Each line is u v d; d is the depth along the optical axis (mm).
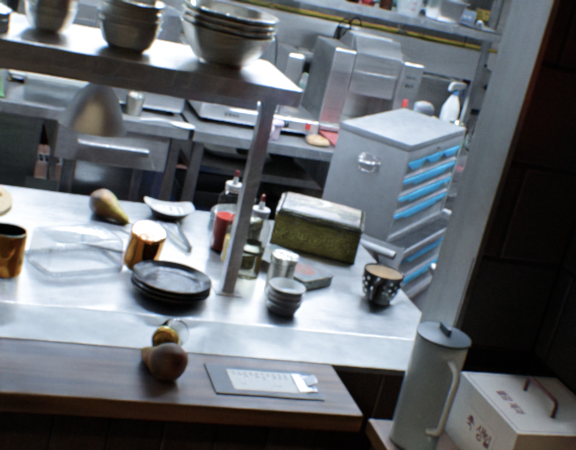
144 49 2000
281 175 4825
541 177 2046
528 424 1831
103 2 1965
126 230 2521
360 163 3423
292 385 1928
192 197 3979
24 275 2127
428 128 3678
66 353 1848
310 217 2649
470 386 1945
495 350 2167
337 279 2540
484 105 2110
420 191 3597
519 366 2200
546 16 1929
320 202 2760
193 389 1831
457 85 4926
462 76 4848
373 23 7186
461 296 2105
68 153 3764
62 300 2055
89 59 1895
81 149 3772
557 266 2140
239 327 2128
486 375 1994
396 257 3414
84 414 1726
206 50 2034
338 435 2134
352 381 2095
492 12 4777
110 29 1964
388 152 3372
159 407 1761
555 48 1951
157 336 1915
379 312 2395
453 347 1830
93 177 4662
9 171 4588
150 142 3835
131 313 2074
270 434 2086
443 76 6968
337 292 2455
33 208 2515
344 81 4289
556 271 2139
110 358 1869
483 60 4843
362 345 2188
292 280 2283
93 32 2115
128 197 4584
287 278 2322
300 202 2723
